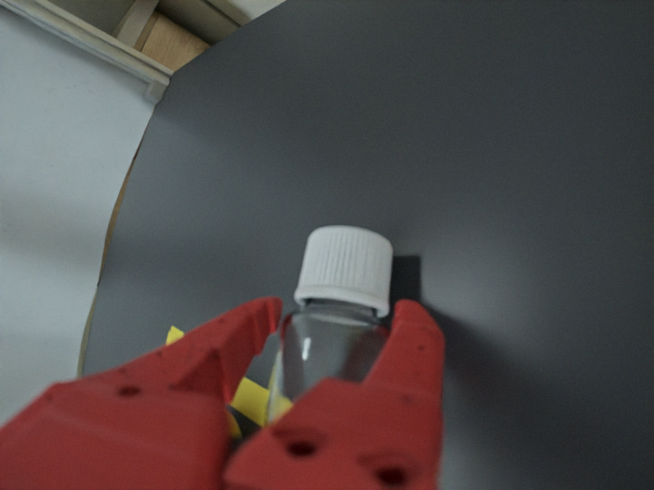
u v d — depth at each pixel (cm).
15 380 28.0
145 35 66.0
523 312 9.0
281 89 19.9
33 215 29.6
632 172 7.8
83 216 34.1
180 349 7.6
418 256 11.6
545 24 10.4
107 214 36.2
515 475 7.8
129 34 60.2
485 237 10.3
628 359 6.9
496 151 10.7
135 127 36.0
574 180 8.9
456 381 9.6
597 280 7.9
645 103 7.9
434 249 11.3
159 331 21.7
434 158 12.2
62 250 31.4
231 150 21.6
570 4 9.9
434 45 13.5
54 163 30.8
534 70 10.4
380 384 6.2
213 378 7.7
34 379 29.5
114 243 32.9
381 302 10.2
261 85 21.7
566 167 9.1
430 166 12.2
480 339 9.6
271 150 18.7
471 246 10.5
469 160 11.3
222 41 29.2
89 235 34.4
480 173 10.9
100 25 76.2
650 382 6.5
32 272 28.7
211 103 26.1
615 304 7.5
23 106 27.0
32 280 28.8
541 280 8.9
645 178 7.6
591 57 9.1
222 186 21.1
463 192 11.1
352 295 9.7
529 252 9.3
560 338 8.2
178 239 23.1
